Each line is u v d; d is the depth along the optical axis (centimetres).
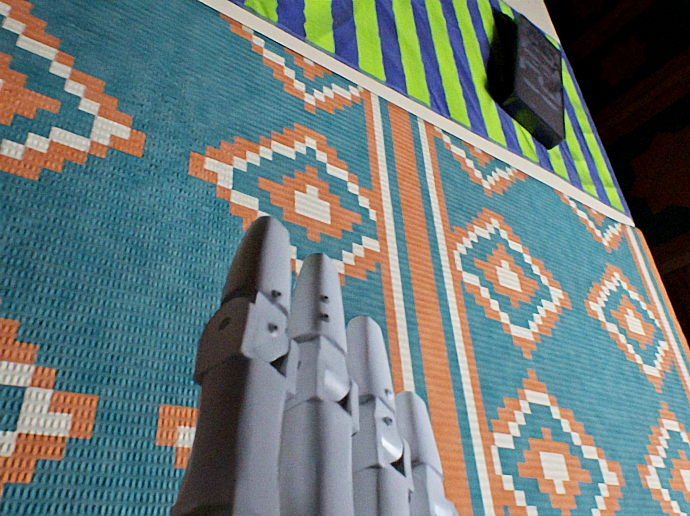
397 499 10.7
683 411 44.1
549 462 31.4
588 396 37.0
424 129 40.6
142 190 23.9
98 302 20.5
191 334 22.1
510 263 39.1
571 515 30.4
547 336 37.5
